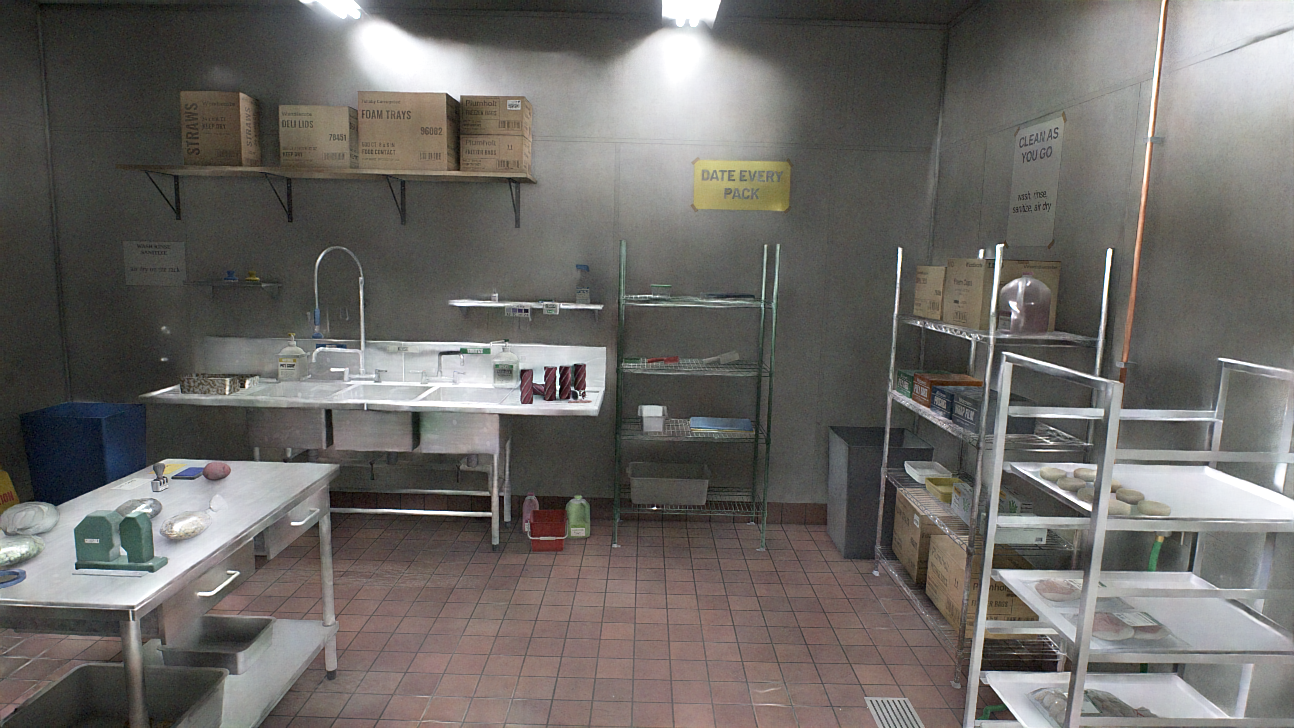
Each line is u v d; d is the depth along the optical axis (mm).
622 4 4276
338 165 4265
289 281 4681
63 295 4695
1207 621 1969
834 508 4580
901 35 4461
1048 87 3305
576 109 4527
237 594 3694
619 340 4269
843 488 4359
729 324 4720
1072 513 3038
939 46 4470
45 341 4588
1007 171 3675
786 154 4565
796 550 4476
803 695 2981
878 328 4723
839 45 4470
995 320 2832
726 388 4780
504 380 4596
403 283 4683
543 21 4451
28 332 4455
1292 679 1967
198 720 2169
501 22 4452
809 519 4905
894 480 4268
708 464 4855
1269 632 1912
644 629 3479
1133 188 2702
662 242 4644
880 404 4795
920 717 2850
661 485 4463
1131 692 2220
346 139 4243
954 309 3315
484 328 4725
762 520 4431
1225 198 2259
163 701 2325
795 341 4735
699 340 4735
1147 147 2557
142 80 4500
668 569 4156
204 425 4819
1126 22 2757
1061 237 3177
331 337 4734
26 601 1729
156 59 4482
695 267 4667
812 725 2787
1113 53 2834
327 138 4242
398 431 4204
